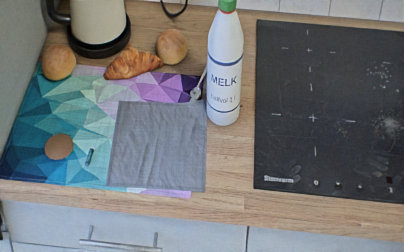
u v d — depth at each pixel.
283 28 1.627
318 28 1.629
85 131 1.375
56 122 1.392
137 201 1.260
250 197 1.263
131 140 1.359
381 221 1.228
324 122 1.399
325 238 1.297
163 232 1.342
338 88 1.475
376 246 1.294
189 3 1.700
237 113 1.398
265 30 1.620
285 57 1.549
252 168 1.314
